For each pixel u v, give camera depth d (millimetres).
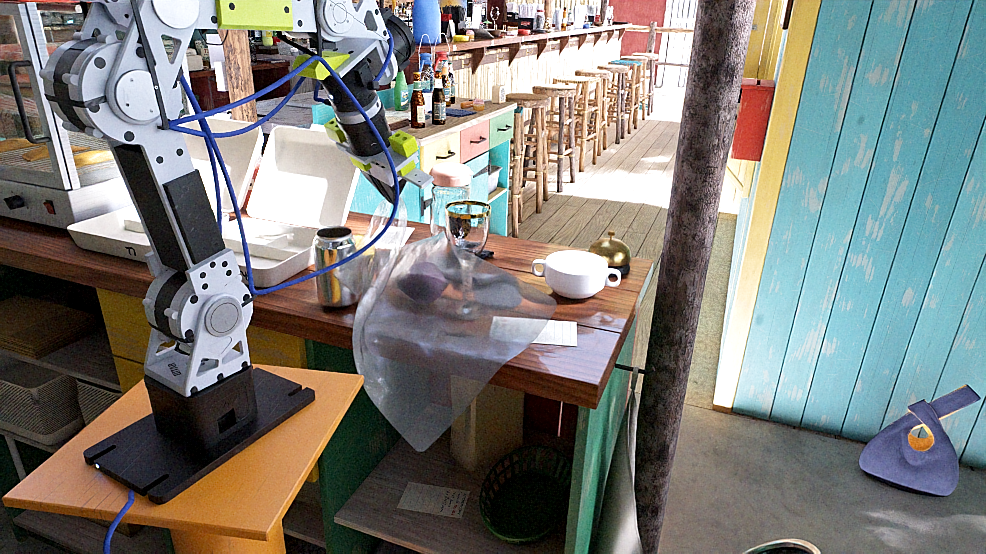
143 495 611
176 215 579
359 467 1275
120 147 577
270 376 791
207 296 632
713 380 2608
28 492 612
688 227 1095
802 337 2189
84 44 512
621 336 962
